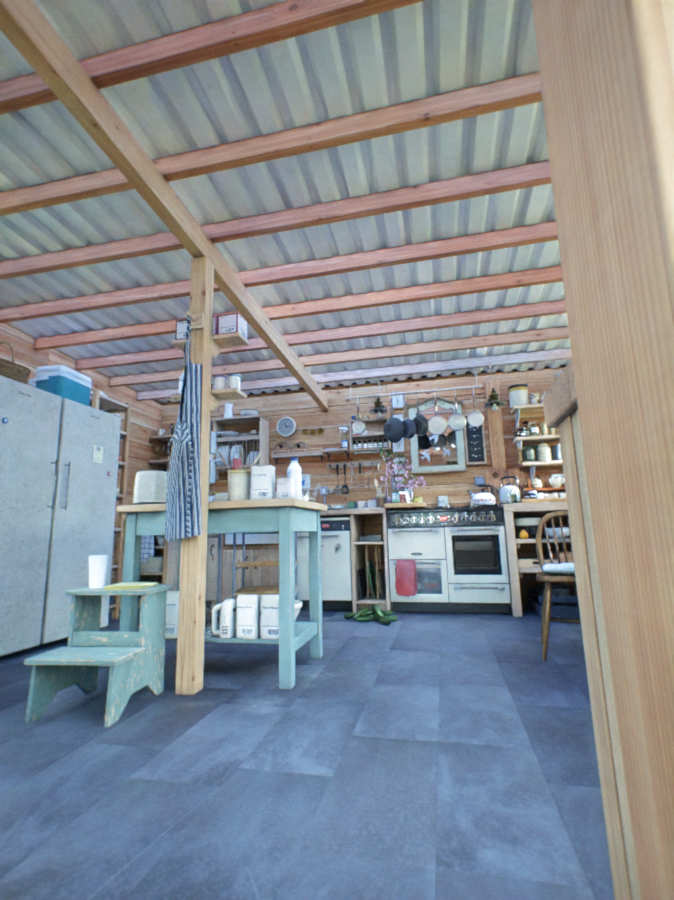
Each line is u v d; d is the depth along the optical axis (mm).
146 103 1890
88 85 1683
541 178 2170
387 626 3469
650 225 172
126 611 2374
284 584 2210
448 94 1853
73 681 2049
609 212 209
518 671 2311
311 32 1644
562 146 272
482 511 3951
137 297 3137
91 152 2147
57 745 1615
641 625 203
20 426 2938
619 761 493
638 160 179
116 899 925
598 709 545
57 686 1958
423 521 4033
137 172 1938
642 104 174
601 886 929
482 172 2247
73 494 3322
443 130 2023
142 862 1025
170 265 2973
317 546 2732
